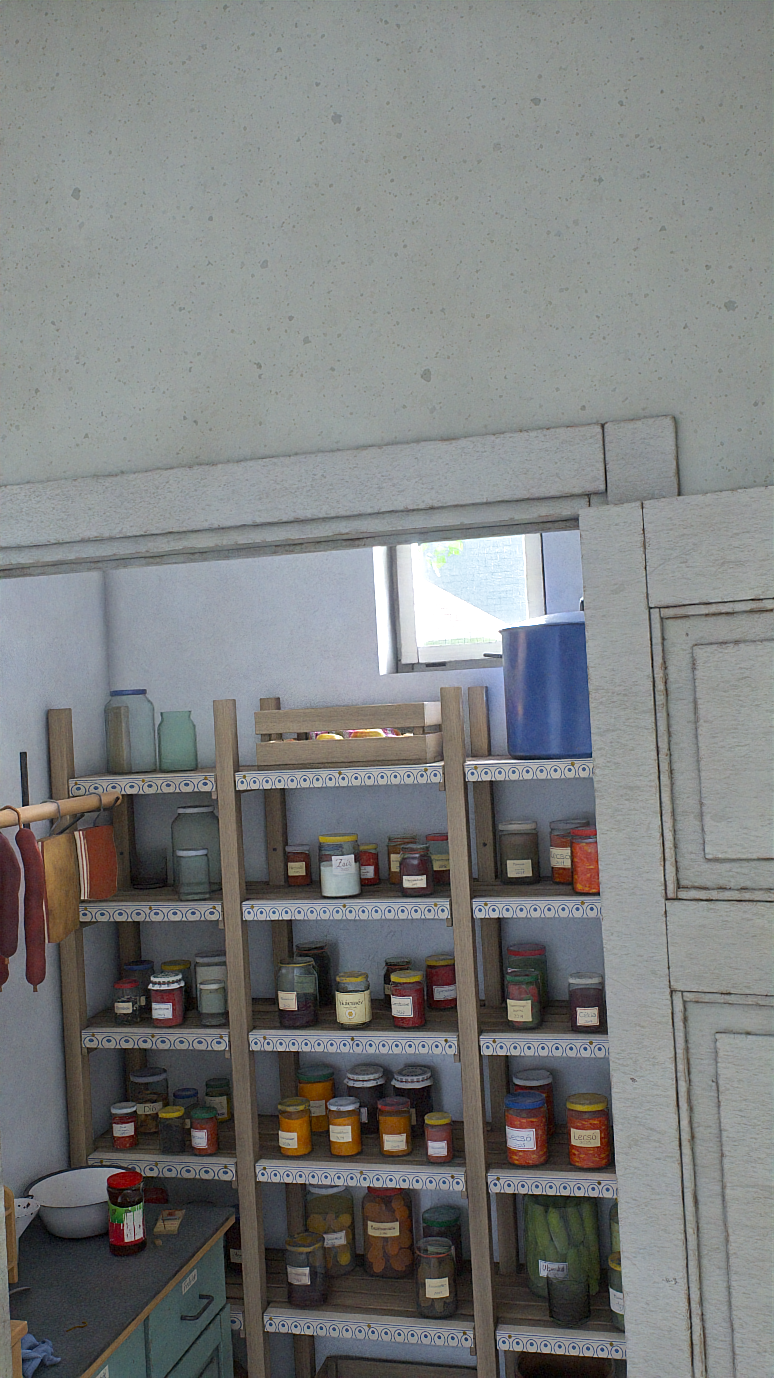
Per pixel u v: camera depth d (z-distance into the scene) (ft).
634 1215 4.867
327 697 10.244
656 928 4.817
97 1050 10.188
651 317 5.089
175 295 5.611
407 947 10.075
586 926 9.719
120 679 10.707
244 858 10.424
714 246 5.027
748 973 4.668
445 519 5.306
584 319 5.157
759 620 4.674
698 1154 4.795
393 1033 9.039
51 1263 8.387
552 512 5.193
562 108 5.180
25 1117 9.138
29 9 5.794
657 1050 4.820
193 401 5.589
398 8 5.354
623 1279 4.889
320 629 10.260
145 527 5.604
